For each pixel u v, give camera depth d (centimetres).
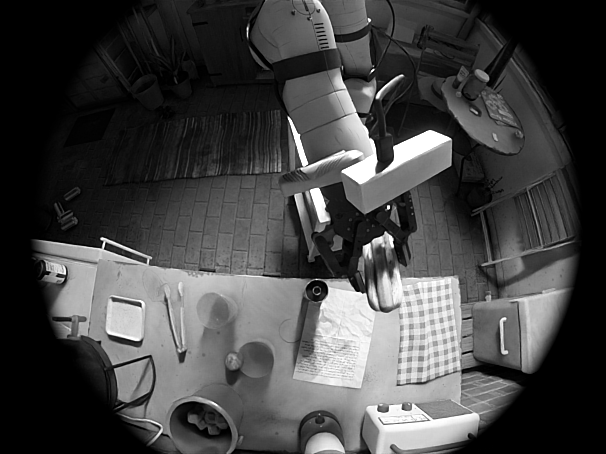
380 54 155.3
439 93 135.5
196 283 56.4
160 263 140.6
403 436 33.9
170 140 173.9
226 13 127.6
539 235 98.7
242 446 42.3
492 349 78.7
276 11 17.1
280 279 57.8
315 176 20.9
